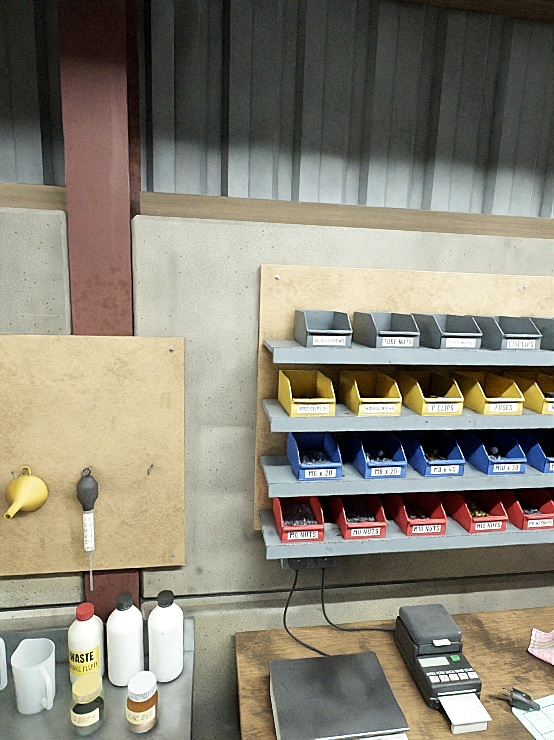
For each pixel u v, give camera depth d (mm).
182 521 1141
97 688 977
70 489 1082
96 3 927
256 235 1060
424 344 1052
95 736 974
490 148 1329
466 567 1325
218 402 1120
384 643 1210
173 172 1194
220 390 1116
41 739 963
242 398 1128
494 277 1147
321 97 1215
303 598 1261
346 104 1230
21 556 1094
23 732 977
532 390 1085
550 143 1357
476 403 1058
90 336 1025
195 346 1086
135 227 1018
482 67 1264
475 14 1235
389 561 1281
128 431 1078
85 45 937
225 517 1180
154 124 1165
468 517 1087
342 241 1093
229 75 1171
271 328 1084
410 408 1062
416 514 1161
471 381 1078
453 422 1007
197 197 1142
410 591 1311
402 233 1116
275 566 1229
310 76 1201
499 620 1312
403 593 1308
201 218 1153
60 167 1170
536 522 1109
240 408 1132
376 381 1136
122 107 969
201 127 1189
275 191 1254
